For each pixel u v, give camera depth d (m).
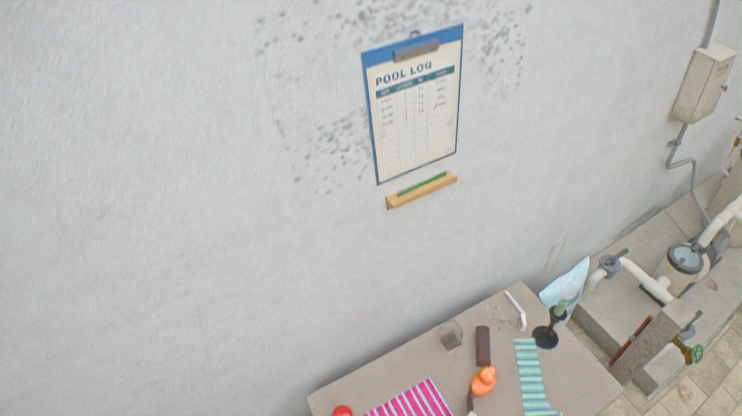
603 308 1.737
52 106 0.485
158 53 0.515
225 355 1.026
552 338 1.250
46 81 0.462
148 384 0.954
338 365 1.373
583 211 1.539
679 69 1.219
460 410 1.143
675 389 1.527
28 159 0.508
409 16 0.658
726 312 1.600
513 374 1.201
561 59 0.905
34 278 0.624
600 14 0.868
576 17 0.839
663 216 2.086
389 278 1.162
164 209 0.672
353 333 1.273
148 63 0.516
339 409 1.134
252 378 1.164
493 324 1.338
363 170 0.836
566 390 1.137
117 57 0.491
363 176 0.847
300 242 0.886
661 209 2.113
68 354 0.766
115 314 0.763
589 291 1.746
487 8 0.718
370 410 1.176
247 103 0.624
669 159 1.588
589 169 1.334
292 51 0.605
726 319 1.579
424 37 0.694
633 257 1.917
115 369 0.863
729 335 1.642
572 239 1.672
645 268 1.857
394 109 0.765
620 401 1.543
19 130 0.479
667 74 1.198
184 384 1.025
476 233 1.234
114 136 0.554
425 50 0.703
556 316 1.140
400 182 0.916
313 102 0.679
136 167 0.601
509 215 1.262
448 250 1.220
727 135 1.981
